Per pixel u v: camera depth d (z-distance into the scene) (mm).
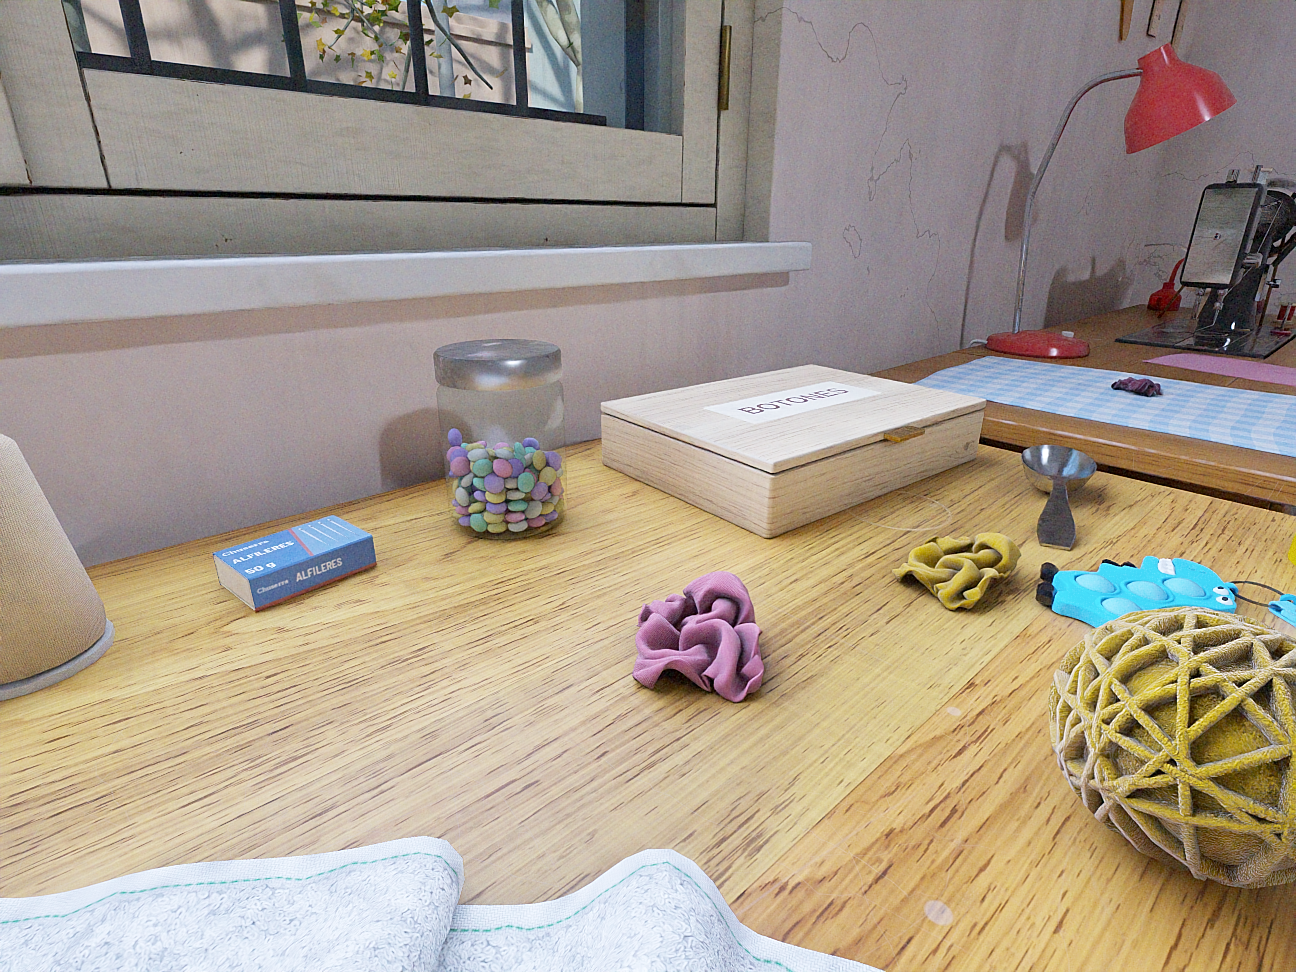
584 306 589
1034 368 873
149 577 357
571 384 602
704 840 208
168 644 302
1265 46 1398
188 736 249
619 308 616
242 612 327
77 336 371
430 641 305
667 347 668
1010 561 349
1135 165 1436
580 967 157
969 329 1110
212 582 353
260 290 392
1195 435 605
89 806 219
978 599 327
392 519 428
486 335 535
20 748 242
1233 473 535
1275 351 1025
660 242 673
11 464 263
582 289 583
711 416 474
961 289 1054
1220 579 349
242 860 187
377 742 246
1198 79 822
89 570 364
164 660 291
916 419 471
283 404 449
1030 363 900
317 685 276
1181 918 186
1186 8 1366
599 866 200
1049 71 1057
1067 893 193
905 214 891
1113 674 191
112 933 168
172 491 420
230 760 238
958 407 503
